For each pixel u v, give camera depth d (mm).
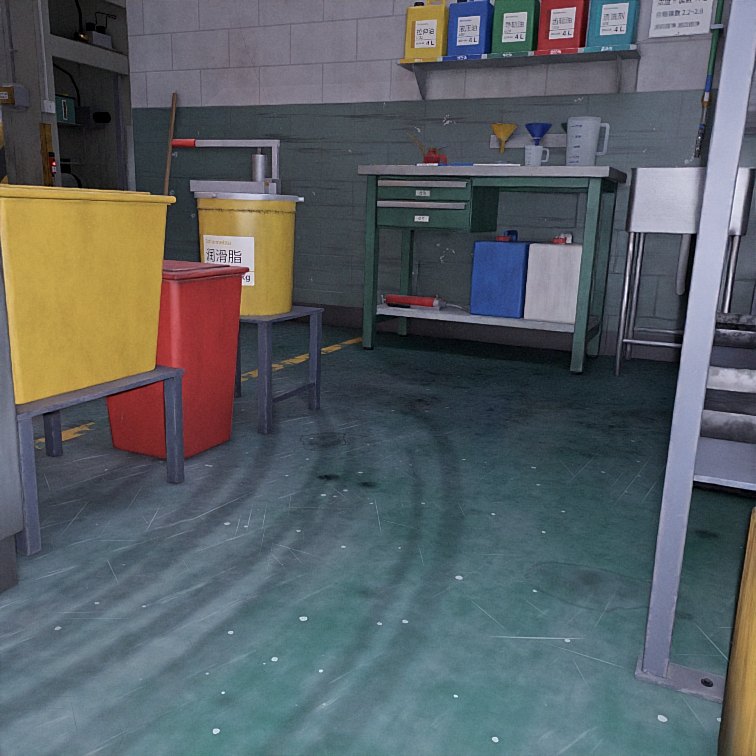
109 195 1471
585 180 2976
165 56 4335
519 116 3555
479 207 3303
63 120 6342
